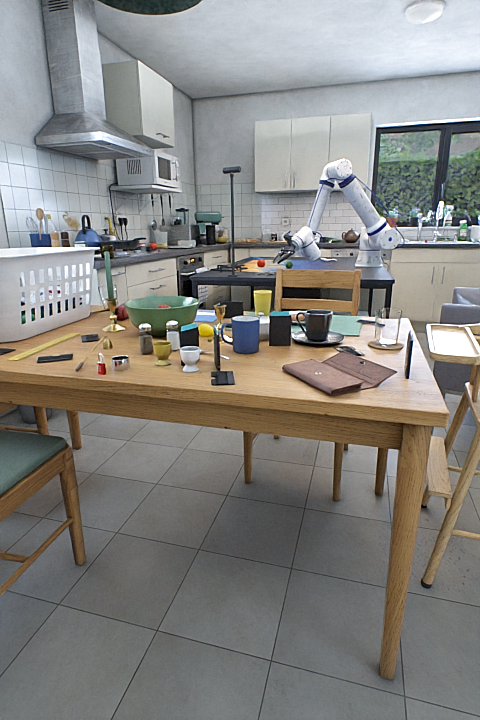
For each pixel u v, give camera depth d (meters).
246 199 5.141
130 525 1.645
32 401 1.151
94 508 1.748
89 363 1.142
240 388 0.952
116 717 1.001
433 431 2.358
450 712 1.002
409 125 4.605
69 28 2.682
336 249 4.467
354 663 1.117
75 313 1.640
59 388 1.112
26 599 1.322
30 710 1.018
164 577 1.399
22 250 1.772
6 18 2.453
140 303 1.508
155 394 0.987
